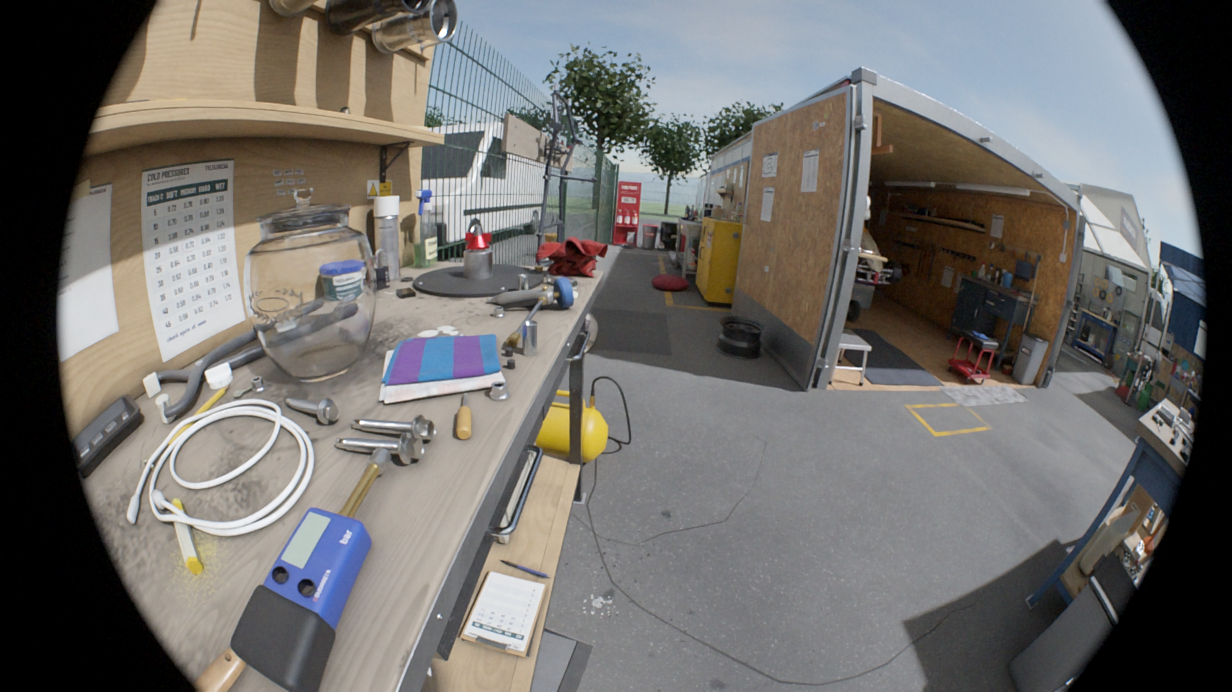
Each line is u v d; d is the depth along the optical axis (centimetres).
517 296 68.0
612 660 68.4
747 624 79.3
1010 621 44.6
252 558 11.6
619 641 74.6
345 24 42.6
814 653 65.6
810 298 222.7
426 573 17.0
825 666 60.3
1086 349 350.4
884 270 307.6
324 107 51.9
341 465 23.7
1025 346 228.5
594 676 63.1
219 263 34.4
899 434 173.2
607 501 129.8
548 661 65.6
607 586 93.2
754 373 246.5
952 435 166.6
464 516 22.4
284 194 48.0
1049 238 209.7
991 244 308.2
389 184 84.0
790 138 242.4
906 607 72.2
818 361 216.3
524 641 56.6
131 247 13.9
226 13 15.1
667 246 789.1
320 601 10.5
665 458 157.4
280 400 29.2
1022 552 70.9
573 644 72.0
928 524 106.1
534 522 94.0
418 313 61.3
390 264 80.6
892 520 113.0
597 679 62.2
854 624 72.1
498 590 68.7
